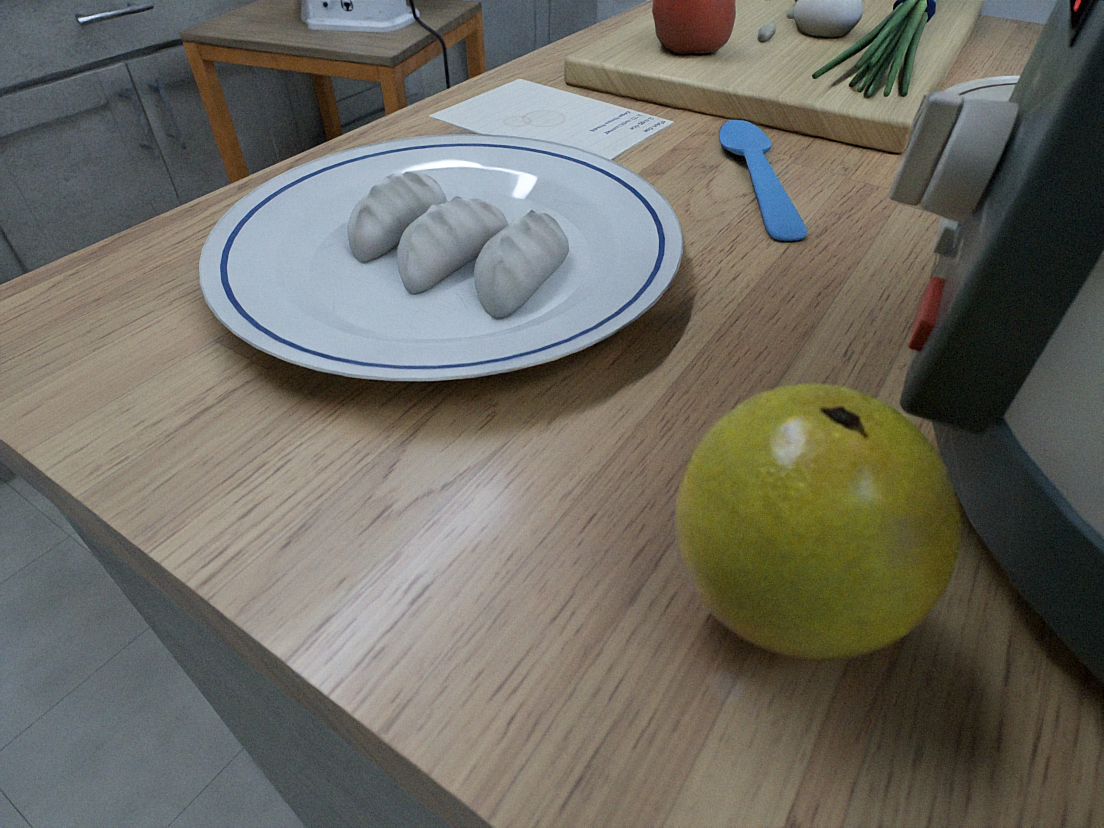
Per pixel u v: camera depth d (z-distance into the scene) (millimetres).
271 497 254
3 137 1199
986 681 205
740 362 312
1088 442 180
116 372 304
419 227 339
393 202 367
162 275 361
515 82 574
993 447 213
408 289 341
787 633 173
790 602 166
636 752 190
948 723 196
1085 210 170
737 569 172
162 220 403
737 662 209
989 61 627
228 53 1258
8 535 1351
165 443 273
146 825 987
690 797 181
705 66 544
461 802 181
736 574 172
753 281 361
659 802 181
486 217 362
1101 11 158
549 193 411
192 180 1500
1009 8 1514
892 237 395
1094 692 203
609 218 380
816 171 458
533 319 325
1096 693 202
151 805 1006
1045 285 184
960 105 218
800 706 199
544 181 415
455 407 289
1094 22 161
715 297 350
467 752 189
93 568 1298
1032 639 215
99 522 255
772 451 170
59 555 1318
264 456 268
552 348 288
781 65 547
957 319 201
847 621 165
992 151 211
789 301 348
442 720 195
